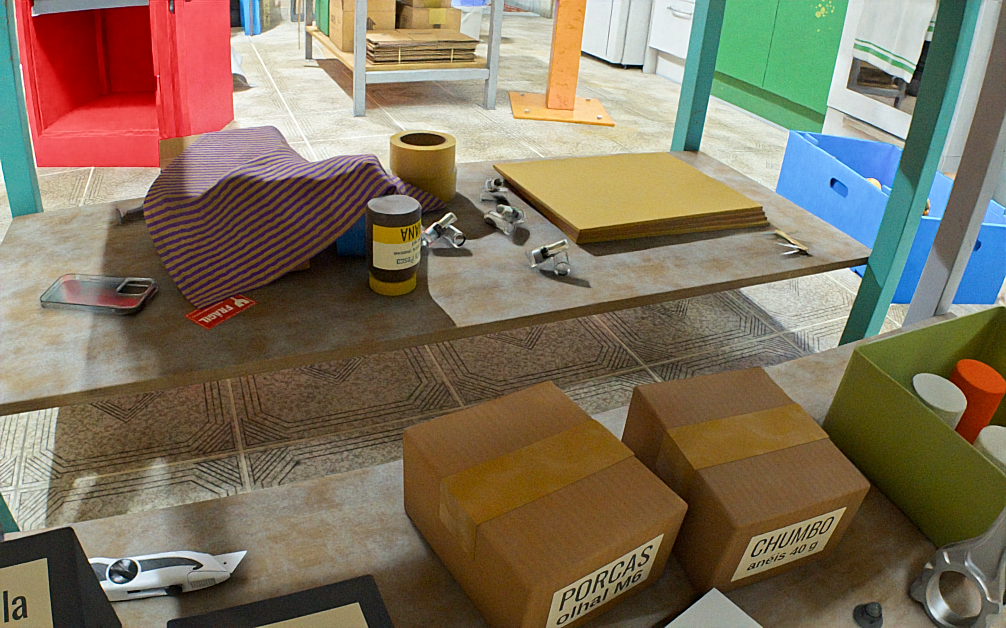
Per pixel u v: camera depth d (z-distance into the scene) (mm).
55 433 870
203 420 939
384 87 2692
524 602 407
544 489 471
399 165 1078
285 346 743
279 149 883
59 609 248
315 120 2236
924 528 553
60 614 246
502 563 420
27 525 722
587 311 880
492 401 551
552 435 521
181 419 935
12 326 718
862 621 470
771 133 2649
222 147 910
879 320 1125
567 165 1252
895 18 1868
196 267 813
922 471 554
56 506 758
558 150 2128
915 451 561
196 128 1897
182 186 780
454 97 2615
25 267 841
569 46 2404
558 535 435
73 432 878
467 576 476
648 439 565
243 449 900
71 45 1850
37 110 1694
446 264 938
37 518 735
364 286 869
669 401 568
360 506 557
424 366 1104
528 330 1221
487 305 854
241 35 3745
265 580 480
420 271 915
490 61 2393
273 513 538
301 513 542
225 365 702
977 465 496
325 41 2665
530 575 406
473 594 475
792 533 483
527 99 2624
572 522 446
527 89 2835
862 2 2029
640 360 1169
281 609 365
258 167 829
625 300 899
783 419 555
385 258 822
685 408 561
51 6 1561
